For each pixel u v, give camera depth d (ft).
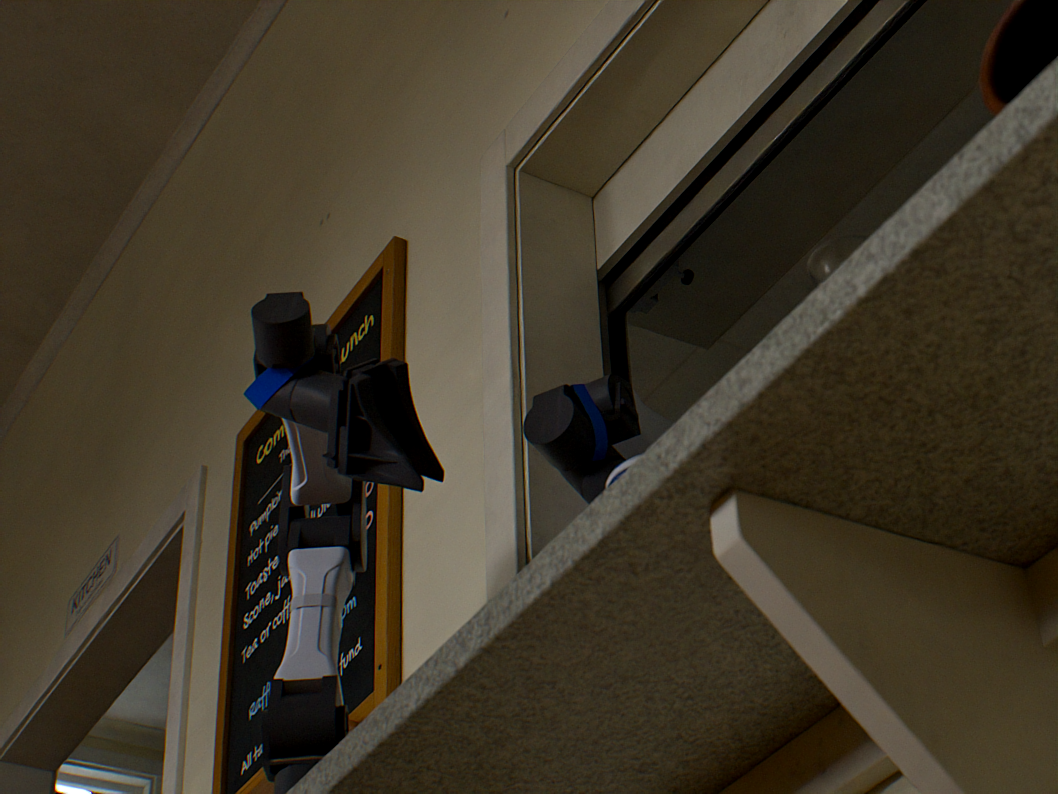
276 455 9.815
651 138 8.476
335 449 5.833
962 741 4.254
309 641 6.097
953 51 7.793
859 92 7.886
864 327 3.935
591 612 4.634
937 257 3.800
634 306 8.441
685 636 4.795
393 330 8.965
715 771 5.426
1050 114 3.556
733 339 15.542
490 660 4.741
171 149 13.778
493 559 7.325
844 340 3.958
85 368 14.200
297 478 6.545
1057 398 4.246
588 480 5.999
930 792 4.197
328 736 5.814
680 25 8.035
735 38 8.148
